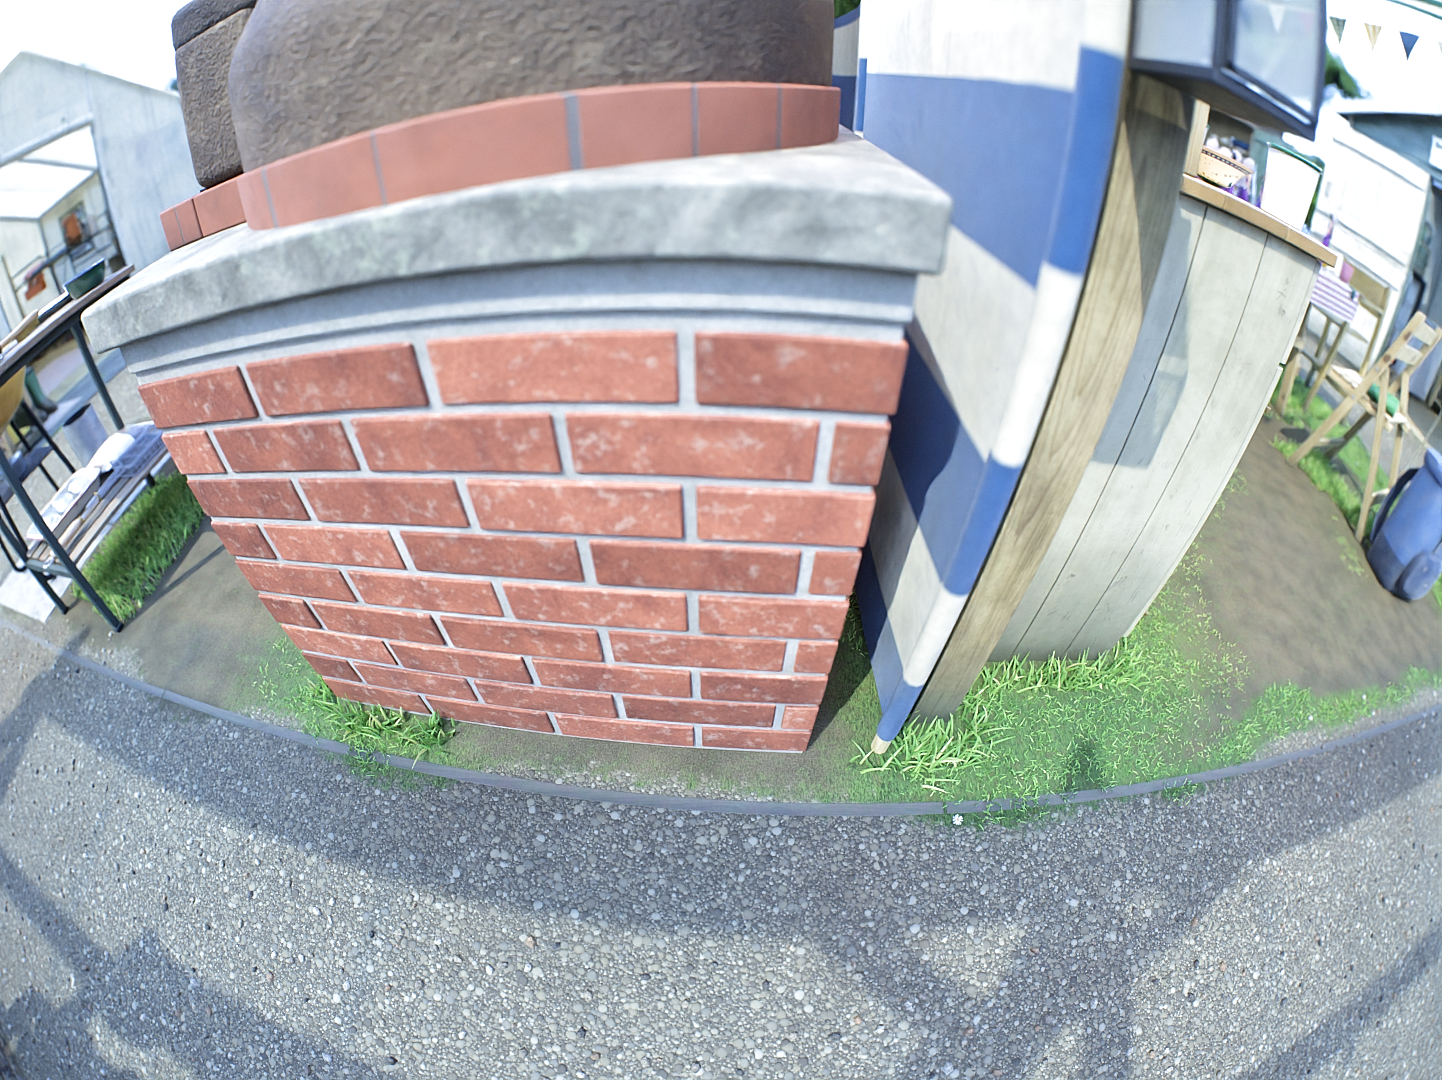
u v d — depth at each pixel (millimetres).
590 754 897
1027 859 733
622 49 309
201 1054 432
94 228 3212
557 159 345
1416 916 357
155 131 2467
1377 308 1322
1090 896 671
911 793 834
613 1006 618
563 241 358
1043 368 411
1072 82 283
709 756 895
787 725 822
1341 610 1000
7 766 676
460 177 337
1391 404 989
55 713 822
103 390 1152
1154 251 368
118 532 1236
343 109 295
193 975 530
